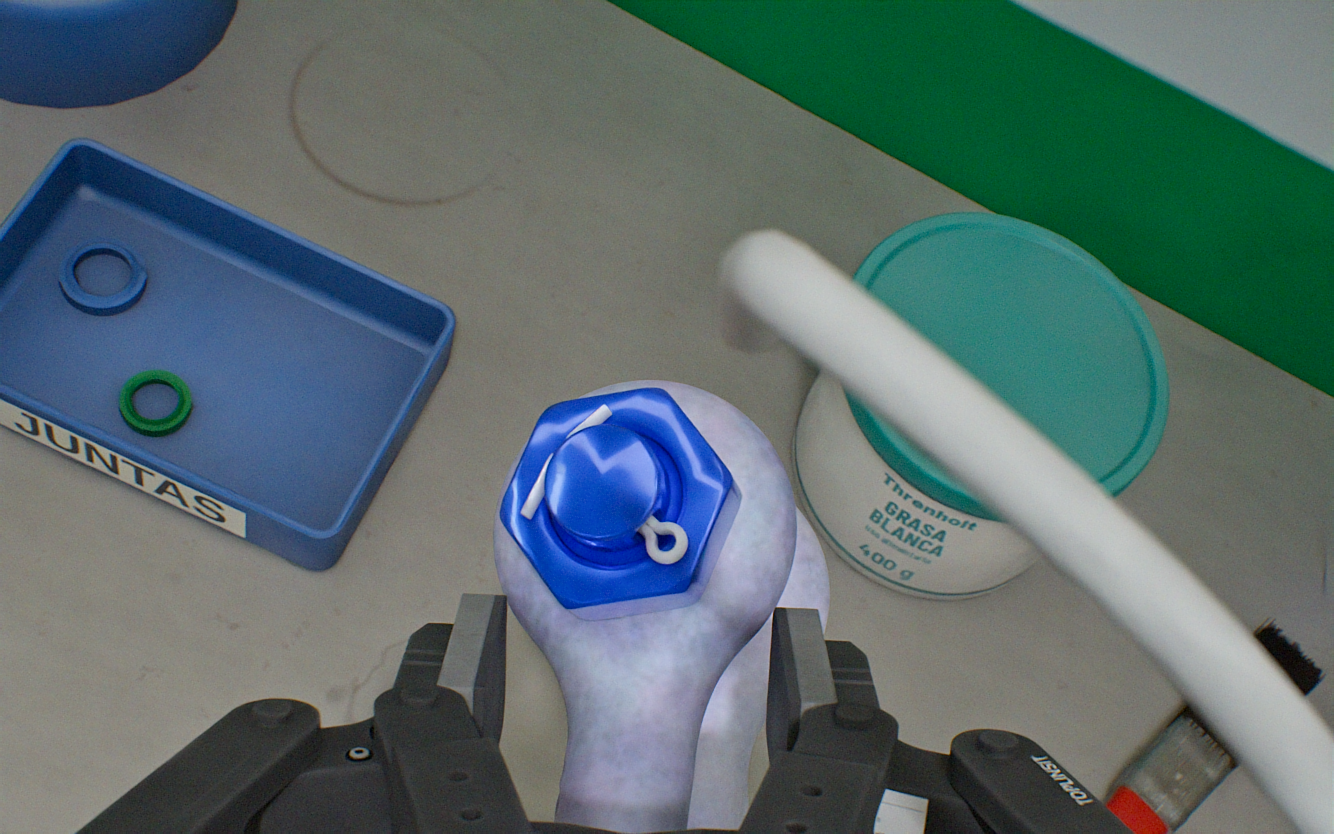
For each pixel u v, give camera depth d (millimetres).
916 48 692
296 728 229
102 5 629
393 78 705
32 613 575
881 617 638
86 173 641
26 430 593
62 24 629
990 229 622
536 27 732
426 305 627
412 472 627
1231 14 615
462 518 622
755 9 715
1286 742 99
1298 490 702
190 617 586
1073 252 623
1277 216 673
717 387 669
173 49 668
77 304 622
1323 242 672
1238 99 641
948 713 626
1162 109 659
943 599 644
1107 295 619
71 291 622
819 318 100
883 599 641
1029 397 592
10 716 559
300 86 694
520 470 266
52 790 551
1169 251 711
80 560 587
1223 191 675
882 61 705
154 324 628
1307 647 669
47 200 626
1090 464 585
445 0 729
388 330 646
